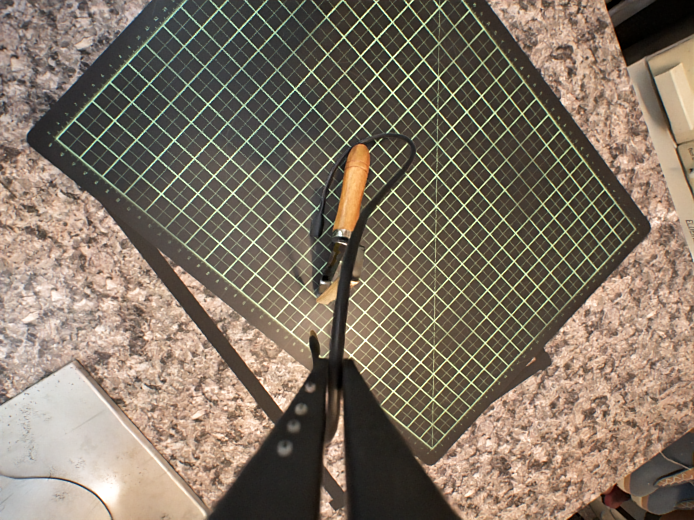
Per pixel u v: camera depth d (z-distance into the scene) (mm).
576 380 399
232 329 322
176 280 307
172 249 299
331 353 93
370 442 60
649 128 599
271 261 316
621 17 765
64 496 297
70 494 301
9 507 276
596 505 1333
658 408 428
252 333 326
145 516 326
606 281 386
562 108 342
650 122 592
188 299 311
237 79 288
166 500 327
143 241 297
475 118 328
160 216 294
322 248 322
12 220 278
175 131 286
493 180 341
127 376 312
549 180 351
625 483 820
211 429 333
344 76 302
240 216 305
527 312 371
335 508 370
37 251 284
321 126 305
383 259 334
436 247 341
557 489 420
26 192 277
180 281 307
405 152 321
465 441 386
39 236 283
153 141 284
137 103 278
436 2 306
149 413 321
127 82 274
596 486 430
